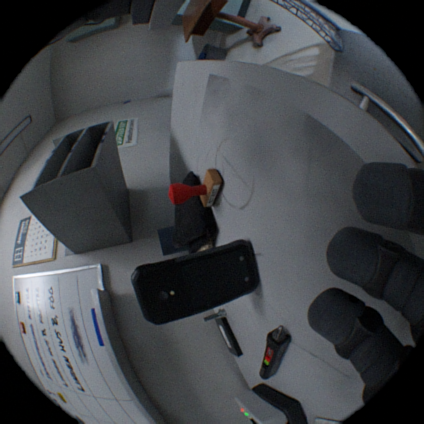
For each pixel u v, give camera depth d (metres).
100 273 0.385
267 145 0.112
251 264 0.158
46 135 0.834
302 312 0.102
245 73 0.099
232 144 0.158
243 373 0.272
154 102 1.455
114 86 1.214
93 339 0.259
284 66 0.649
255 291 0.173
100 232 0.375
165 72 1.355
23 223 0.344
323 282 0.083
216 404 0.212
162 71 1.325
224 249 0.152
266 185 0.126
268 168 0.118
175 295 0.127
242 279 0.151
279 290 0.130
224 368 0.307
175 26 0.698
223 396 0.237
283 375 0.118
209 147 0.214
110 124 0.325
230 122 0.149
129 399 0.159
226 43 0.999
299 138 0.082
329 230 0.077
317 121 0.064
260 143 0.118
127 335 0.314
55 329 0.209
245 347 0.231
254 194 0.144
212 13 0.286
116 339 0.274
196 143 0.261
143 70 1.203
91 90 1.064
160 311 0.120
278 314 0.134
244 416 0.169
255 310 0.179
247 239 0.172
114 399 0.135
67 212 0.259
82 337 0.246
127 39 0.646
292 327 0.113
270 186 0.121
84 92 1.019
